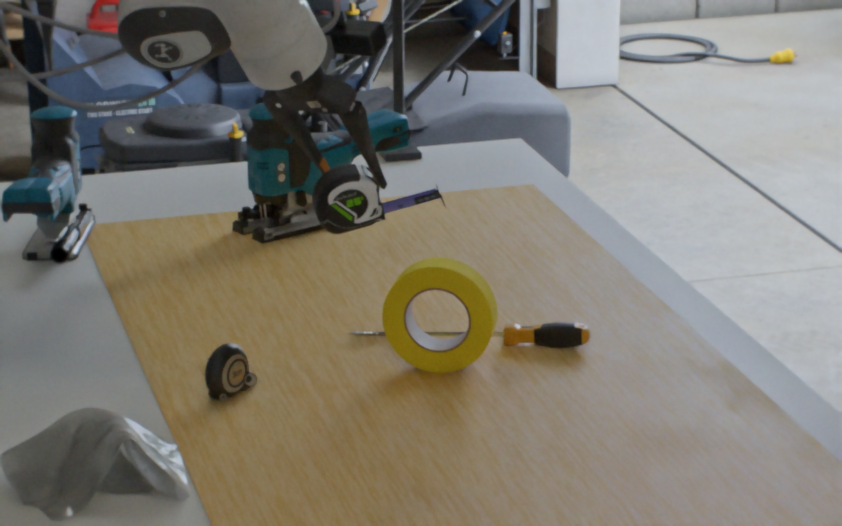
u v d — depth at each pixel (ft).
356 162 11.861
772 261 18.472
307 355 9.263
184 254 10.474
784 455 8.283
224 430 8.546
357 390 8.906
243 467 8.227
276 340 9.426
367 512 7.862
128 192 11.403
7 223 10.950
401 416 8.657
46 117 10.457
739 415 8.636
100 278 10.189
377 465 8.233
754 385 8.917
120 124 18.252
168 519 7.837
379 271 10.227
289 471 8.190
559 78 23.605
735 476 8.114
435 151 12.039
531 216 10.959
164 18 7.186
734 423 8.564
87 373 9.115
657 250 18.758
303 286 10.048
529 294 9.924
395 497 7.975
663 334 9.451
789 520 7.772
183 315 9.716
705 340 9.381
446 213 11.015
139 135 17.944
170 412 8.715
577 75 23.646
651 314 9.675
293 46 7.333
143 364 9.186
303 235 10.718
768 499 7.931
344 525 7.767
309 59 7.404
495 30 23.887
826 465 8.196
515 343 9.325
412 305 9.806
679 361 9.163
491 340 9.404
